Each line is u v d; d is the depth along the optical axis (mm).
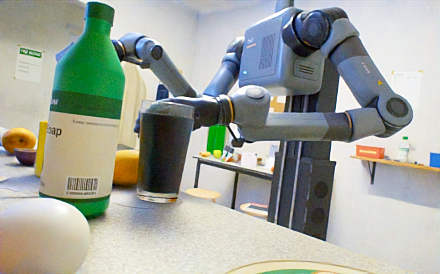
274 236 374
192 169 3990
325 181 1031
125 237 311
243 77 1096
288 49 902
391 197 2441
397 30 2525
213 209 463
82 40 354
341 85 2797
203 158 2853
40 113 4123
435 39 2337
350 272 250
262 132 687
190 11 4074
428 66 2354
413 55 2430
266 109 651
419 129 2356
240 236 359
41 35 4049
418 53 2408
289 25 882
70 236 188
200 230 362
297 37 870
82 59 339
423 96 2359
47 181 337
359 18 2744
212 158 2909
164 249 294
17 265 172
